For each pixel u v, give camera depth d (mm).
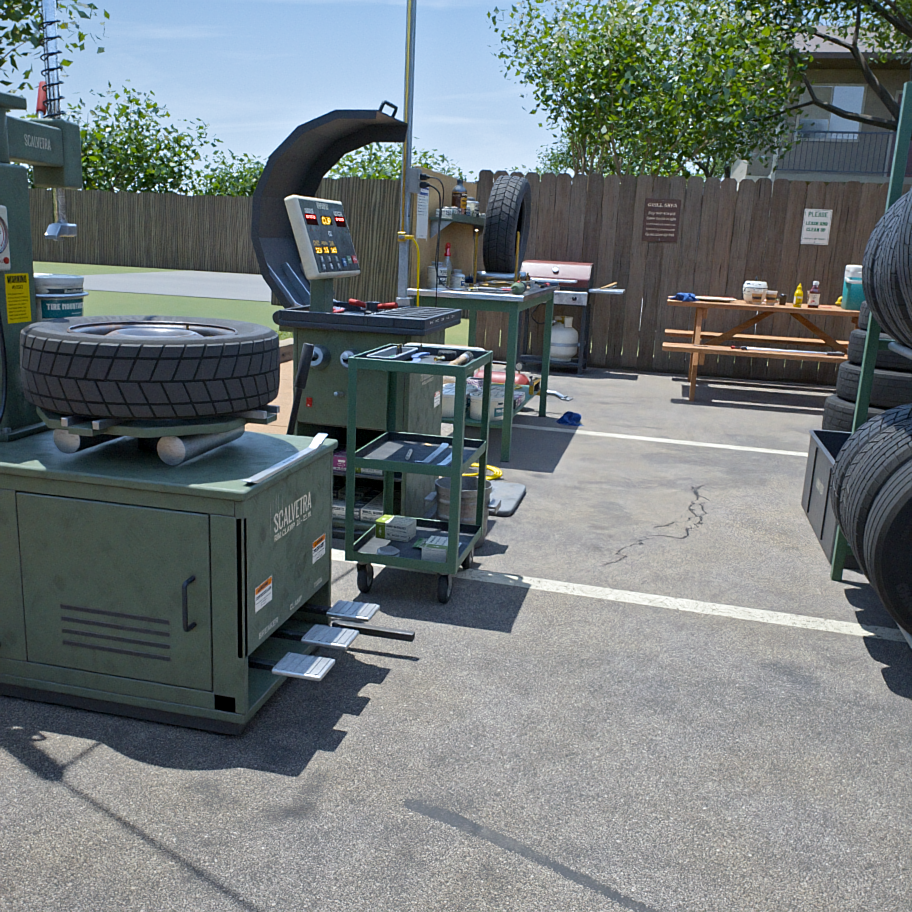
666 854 1771
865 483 2635
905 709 2389
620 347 8698
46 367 1963
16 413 2300
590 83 9820
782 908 1640
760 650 2703
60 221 2568
